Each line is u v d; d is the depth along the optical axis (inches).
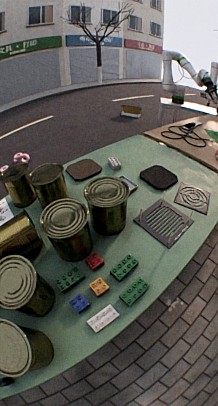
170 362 26.83
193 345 29.28
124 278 14.73
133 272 15.14
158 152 30.06
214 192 22.88
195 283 41.25
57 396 19.00
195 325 33.01
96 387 22.40
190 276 42.77
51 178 17.31
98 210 15.17
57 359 9.18
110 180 16.99
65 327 11.34
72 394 20.18
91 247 16.57
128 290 13.22
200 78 45.32
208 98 58.64
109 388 22.35
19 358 5.98
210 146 33.78
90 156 28.76
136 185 22.83
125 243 17.29
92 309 12.66
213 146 33.97
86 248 15.37
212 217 19.62
